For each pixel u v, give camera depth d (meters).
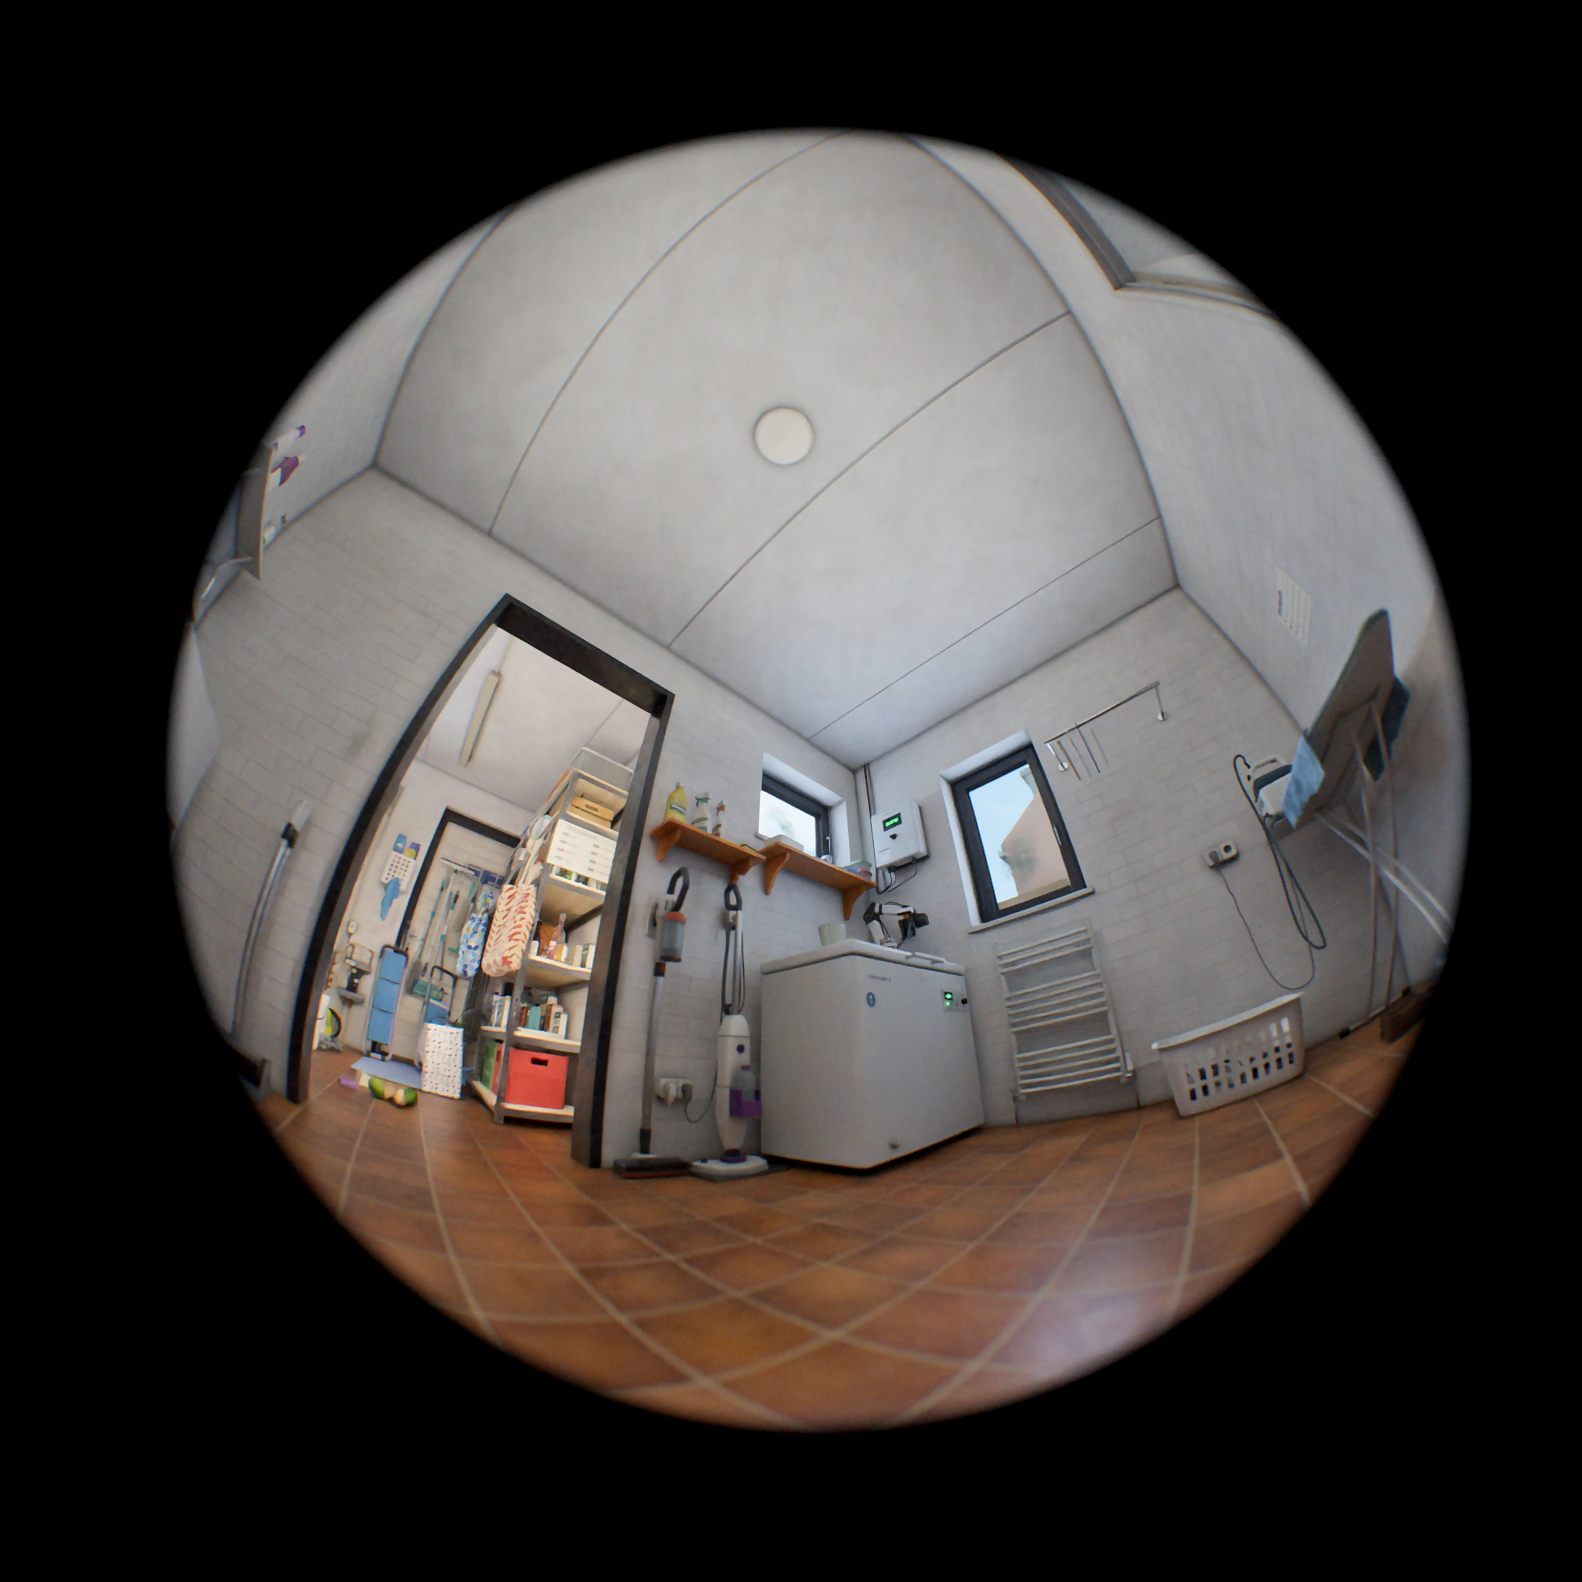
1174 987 1.424
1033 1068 1.689
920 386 1.385
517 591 1.781
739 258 0.934
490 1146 0.949
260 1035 0.442
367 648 1.127
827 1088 1.332
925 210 0.747
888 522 1.904
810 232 0.856
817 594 2.226
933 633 2.444
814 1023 1.504
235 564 0.577
